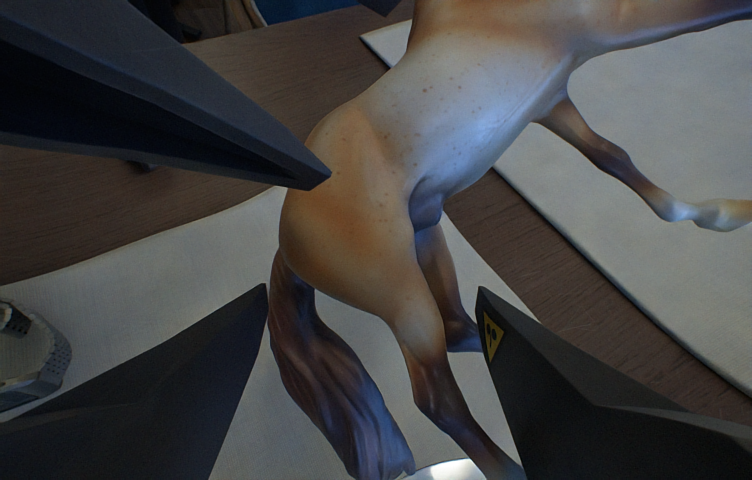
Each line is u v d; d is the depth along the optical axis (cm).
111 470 6.5
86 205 31.7
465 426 10.2
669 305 29.6
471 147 11.6
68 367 24.8
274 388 24.7
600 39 12.1
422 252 13.3
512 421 10.2
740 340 28.4
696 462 5.5
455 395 10.3
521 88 12.0
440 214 12.6
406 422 24.1
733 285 30.9
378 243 10.6
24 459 5.4
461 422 10.1
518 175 36.4
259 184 34.3
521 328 9.8
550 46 12.2
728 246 33.0
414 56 12.2
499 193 35.6
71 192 32.4
